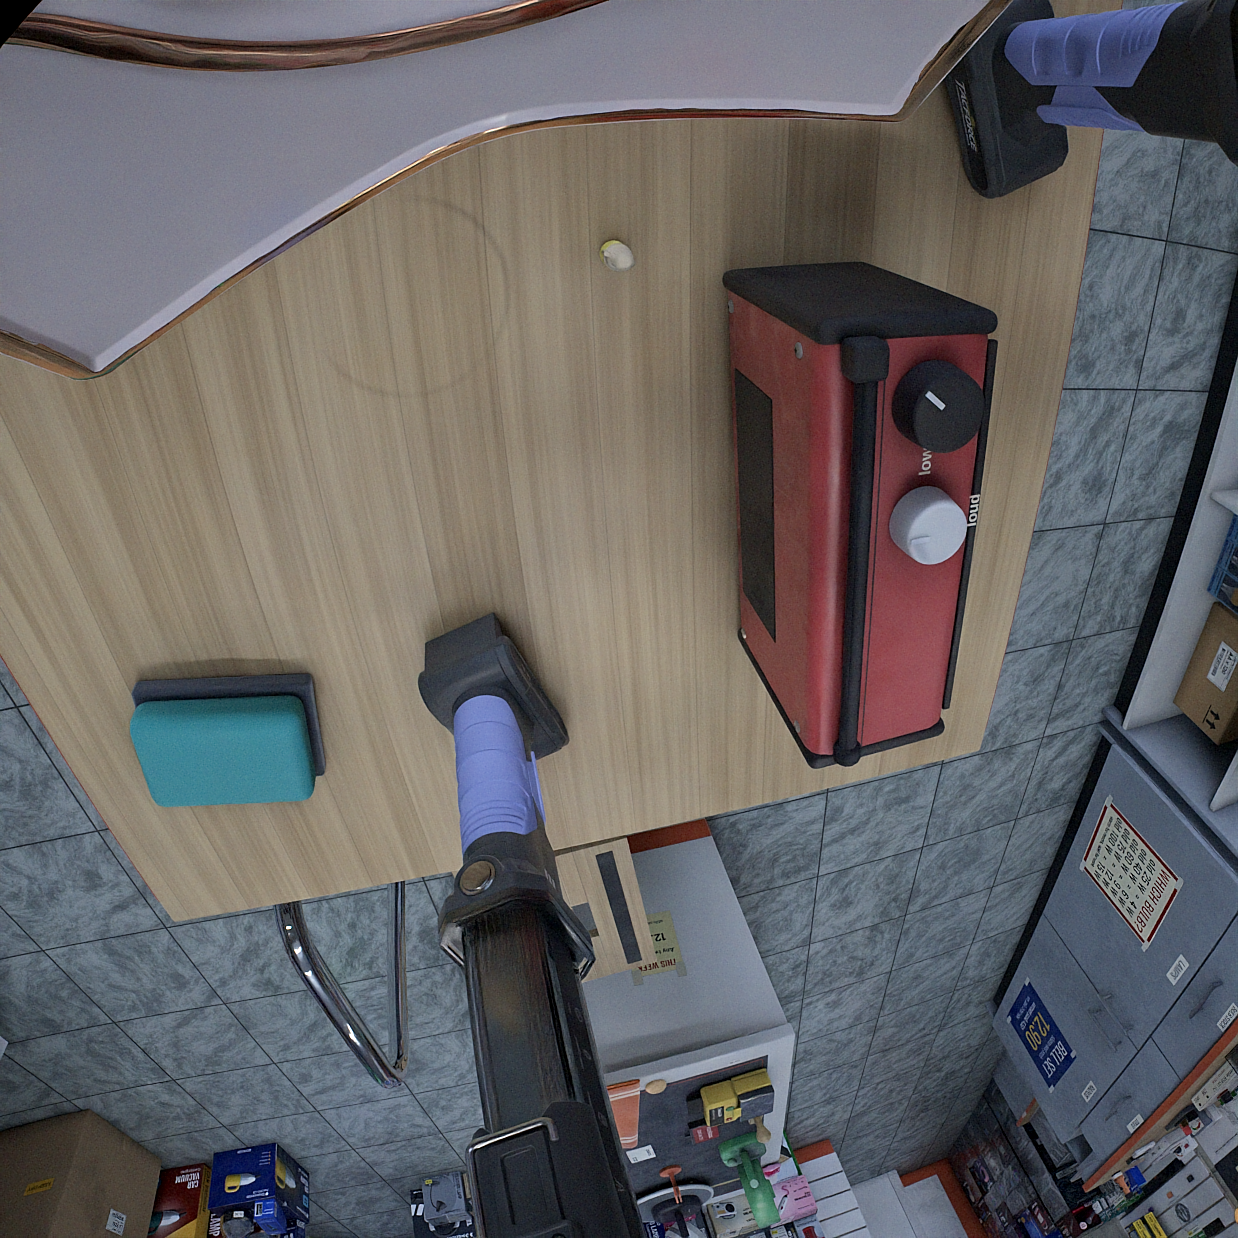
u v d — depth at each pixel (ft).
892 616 1.098
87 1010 5.181
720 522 1.363
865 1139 12.505
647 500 1.291
